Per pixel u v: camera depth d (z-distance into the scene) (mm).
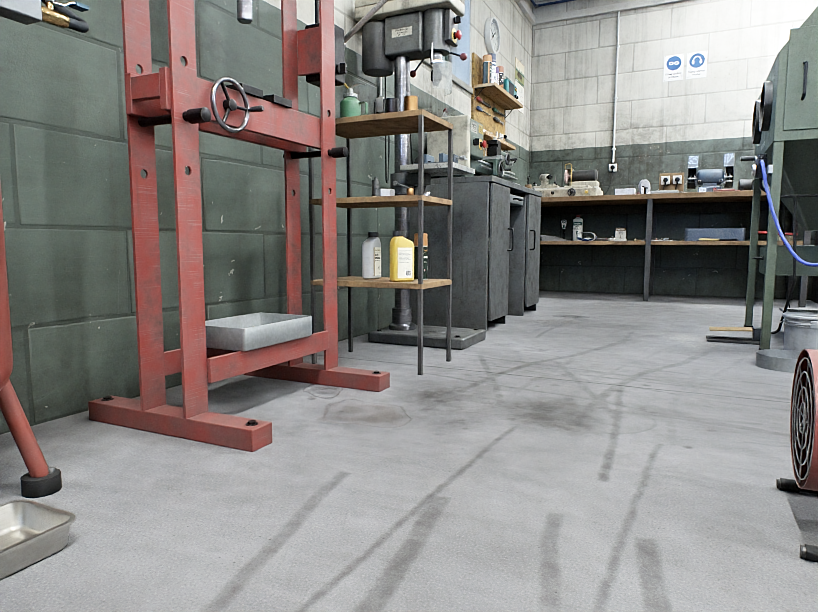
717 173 4559
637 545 888
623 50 5232
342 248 2722
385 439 1366
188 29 1310
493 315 3085
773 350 2268
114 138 1632
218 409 1611
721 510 1005
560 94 5503
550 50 5505
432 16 2530
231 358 1467
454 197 3049
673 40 5054
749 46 4819
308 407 1632
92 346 1599
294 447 1312
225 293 2047
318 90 2490
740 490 1087
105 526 944
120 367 1682
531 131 5652
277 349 1630
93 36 1560
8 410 1026
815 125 2345
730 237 4532
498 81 4324
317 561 841
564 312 3906
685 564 835
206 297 1968
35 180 1440
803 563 838
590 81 5378
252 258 2165
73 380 1554
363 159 2854
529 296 3760
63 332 1523
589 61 5364
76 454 1266
